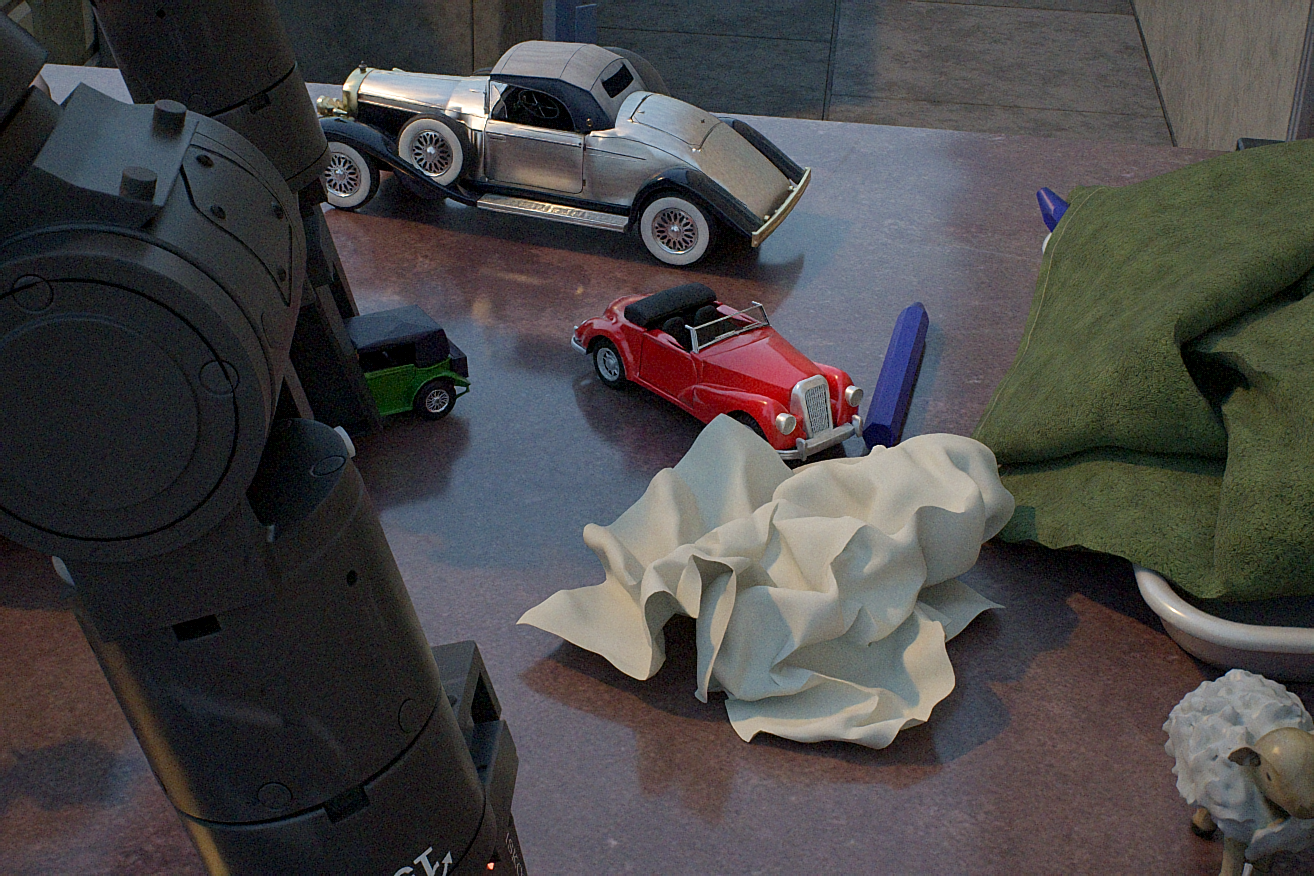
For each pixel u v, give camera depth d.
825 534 0.663
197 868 0.572
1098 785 0.617
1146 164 1.061
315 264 0.706
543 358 0.849
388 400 0.788
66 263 0.327
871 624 0.649
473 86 0.959
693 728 0.635
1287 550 0.645
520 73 0.930
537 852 0.583
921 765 0.622
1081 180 1.039
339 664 0.378
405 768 0.394
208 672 0.369
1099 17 4.181
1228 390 0.727
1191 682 0.664
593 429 0.798
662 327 0.805
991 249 0.960
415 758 0.396
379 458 0.773
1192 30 3.494
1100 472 0.710
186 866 0.573
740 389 0.777
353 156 0.960
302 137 0.725
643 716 0.639
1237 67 3.056
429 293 0.900
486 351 0.853
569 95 0.925
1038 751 0.630
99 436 0.341
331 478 0.379
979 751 0.629
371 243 0.944
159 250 0.335
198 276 0.336
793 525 0.672
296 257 0.385
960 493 0.684
